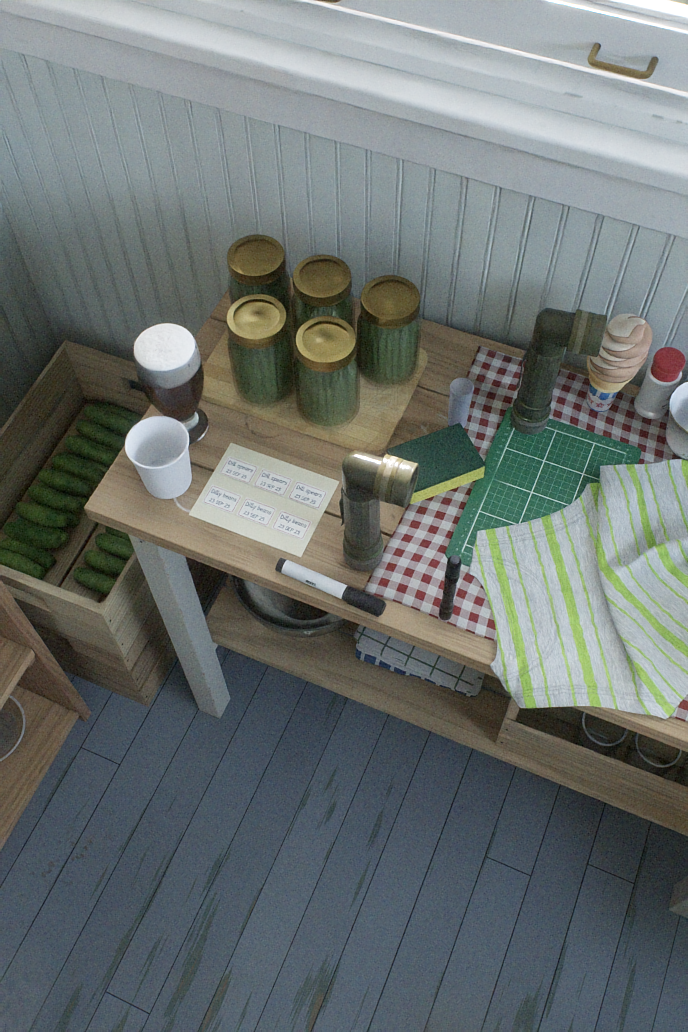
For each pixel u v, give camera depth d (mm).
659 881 1696
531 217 1176
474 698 1596
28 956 1650
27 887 1706
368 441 1242
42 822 1762
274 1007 1606
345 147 1205
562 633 1117
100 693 1883
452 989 1616
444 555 1173
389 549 1178
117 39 1153
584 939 1651
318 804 1771
